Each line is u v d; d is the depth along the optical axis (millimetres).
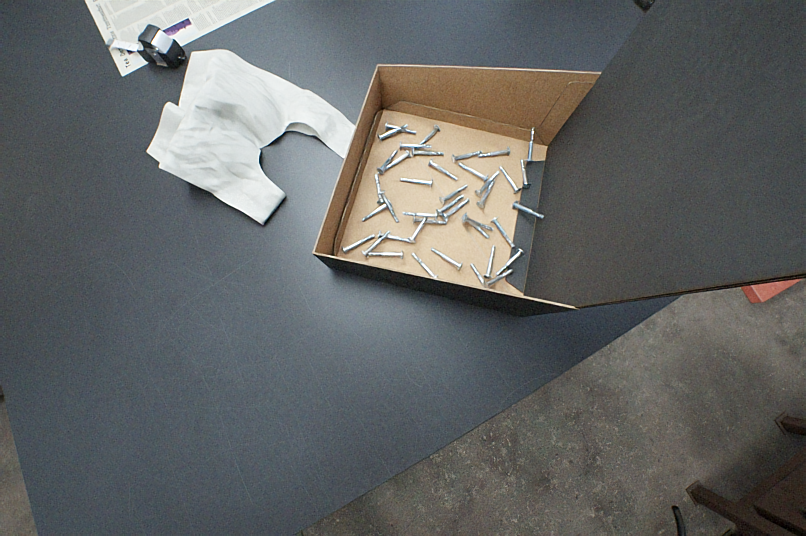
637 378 1270
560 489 1177
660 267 193
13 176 477
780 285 1305
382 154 483
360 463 388
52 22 549
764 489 1030
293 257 448
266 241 453
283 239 454
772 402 1248
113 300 433
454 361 417
